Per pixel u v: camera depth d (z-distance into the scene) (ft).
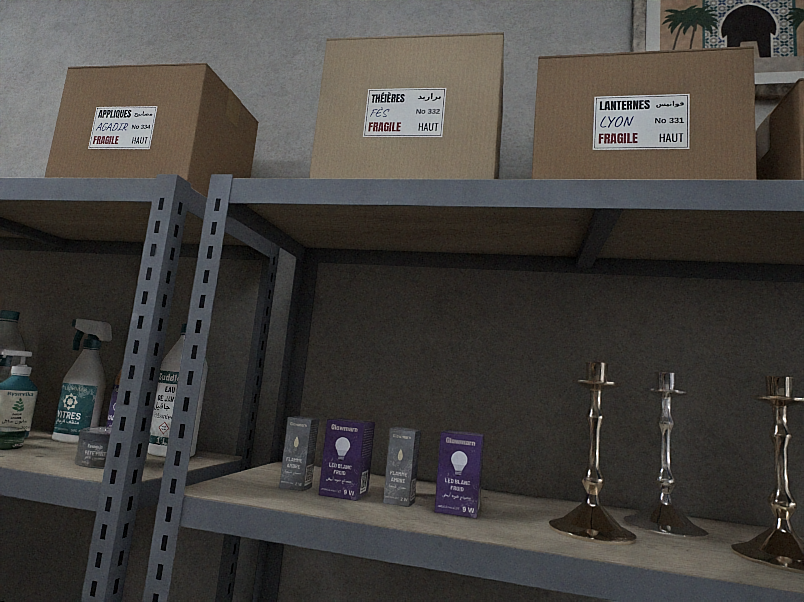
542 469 3.289
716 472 3.085
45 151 4.615
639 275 3.348
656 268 3.333
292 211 3.056
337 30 4.196
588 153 2.542
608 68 2.597
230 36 4.411
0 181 3.012
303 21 4.281
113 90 3.280
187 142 3.114
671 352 3.252
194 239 3.948
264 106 4.214
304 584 3.472
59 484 2.580
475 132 2.700
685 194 2.199
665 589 1.960
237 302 3.950
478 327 3.533
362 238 3.488
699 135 2.446
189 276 4.079
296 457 2.778
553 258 3.482
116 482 2.507
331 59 2.930
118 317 4.149
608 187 2.272
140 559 3.747
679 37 3.565
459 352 3.530
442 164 2.701
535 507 2.891
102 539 2.470
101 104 3.277
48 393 4.160
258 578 3.453
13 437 3.152
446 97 2.764
